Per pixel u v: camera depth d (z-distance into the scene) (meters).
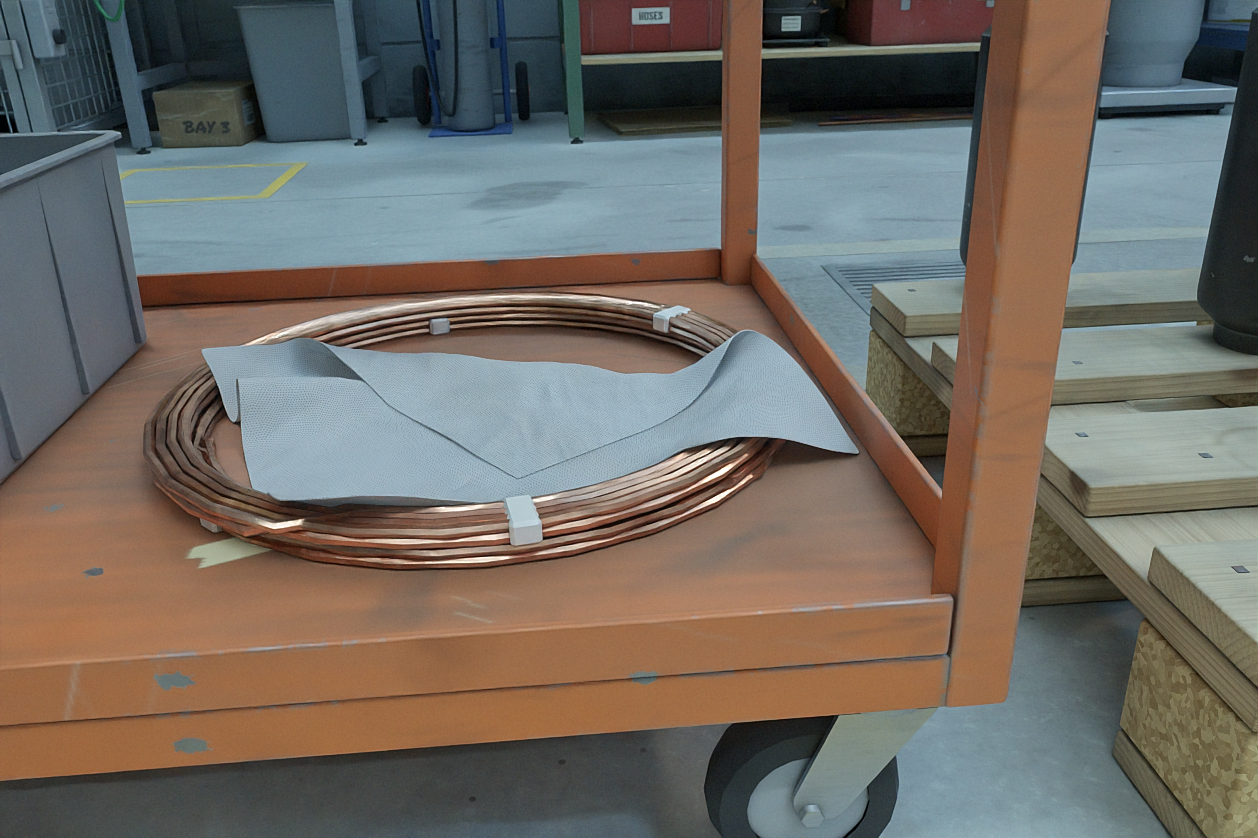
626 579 0.510
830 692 0.452
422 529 0.509
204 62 3.141
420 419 0.693
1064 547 0.732
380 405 0.715
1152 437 0.675
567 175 2.352
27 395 0.652
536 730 0.446
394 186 2.286
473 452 0.643
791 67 3.391
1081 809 0.574
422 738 0.443
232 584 0.516
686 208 2.003
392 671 0.426
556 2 3.251
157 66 3.227
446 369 0.751
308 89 2.872
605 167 2.432
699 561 0.524
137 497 0.605
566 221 1.928
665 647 0.433
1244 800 0.497
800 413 0.637
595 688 0.440
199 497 0.545
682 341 0.811
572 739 0.636
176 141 2.868
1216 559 0.538
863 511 0.567
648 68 3.353
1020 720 0.641
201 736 0.433
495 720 0.442
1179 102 2.898
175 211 2.103
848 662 0.447
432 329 0.855
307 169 2.514
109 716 0.423
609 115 3.138
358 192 2.234
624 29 2.764
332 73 2.862
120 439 0.682
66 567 0.535
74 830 0.579
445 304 0.852
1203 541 0.598
